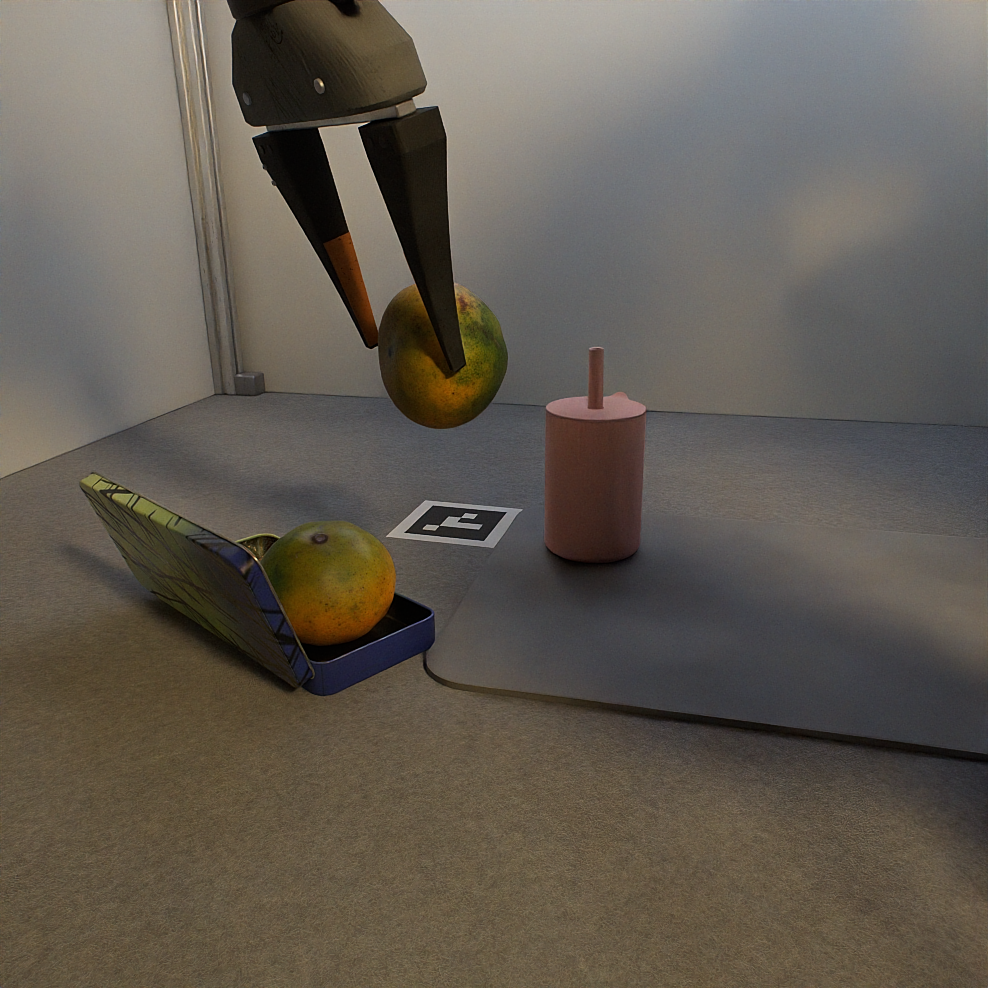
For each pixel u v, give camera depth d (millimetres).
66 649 520
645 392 1057
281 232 1106
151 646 522
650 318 1028
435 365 444
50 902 337
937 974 304
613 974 303
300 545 496
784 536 667
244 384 1154
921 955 311
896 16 880
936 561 621
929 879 344
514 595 573
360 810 383
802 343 996
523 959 309
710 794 391
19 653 517
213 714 454
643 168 979
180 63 1039
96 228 932
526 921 325
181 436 970
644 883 342
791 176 946
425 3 981
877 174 926
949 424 986
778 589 579
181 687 479
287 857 357
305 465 864
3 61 804
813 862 352
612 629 528
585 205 1006
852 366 991
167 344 1063
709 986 299
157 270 1035
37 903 337
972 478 808
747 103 934
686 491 780
